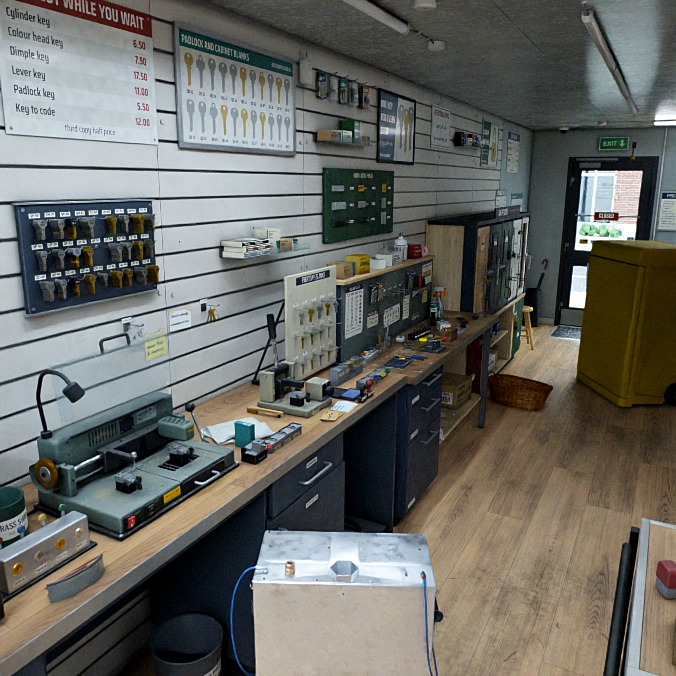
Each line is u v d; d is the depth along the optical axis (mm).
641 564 1610
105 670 2240
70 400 1547
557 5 2310
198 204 2396
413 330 3767
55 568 1437
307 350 2810
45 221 1752
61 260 1813
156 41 2107
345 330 3225
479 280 4736
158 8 2097
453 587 2812
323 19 2543
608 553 3073
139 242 2076
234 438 2181
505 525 3328
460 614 2634
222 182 2508
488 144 5917
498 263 5185
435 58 3323
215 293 2552
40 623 1265
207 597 2237
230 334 2675
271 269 2896
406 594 1514
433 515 3427
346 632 1546
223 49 2404
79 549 1499
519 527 3308
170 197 2272
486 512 3460
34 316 1818
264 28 2631
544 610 2659
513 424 4733
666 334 5002
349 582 1517
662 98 4730
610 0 2236
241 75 2520
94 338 2025
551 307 8036
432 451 3546
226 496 1792
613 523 3348
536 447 4320
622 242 5304
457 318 4324
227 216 2562
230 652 2241
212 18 2339
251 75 2578
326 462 2300
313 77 3023
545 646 2449
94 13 1868
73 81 1833
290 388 2598
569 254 7808
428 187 4623
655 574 1568
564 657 2391
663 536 1739
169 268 2296
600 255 5408
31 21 1692
